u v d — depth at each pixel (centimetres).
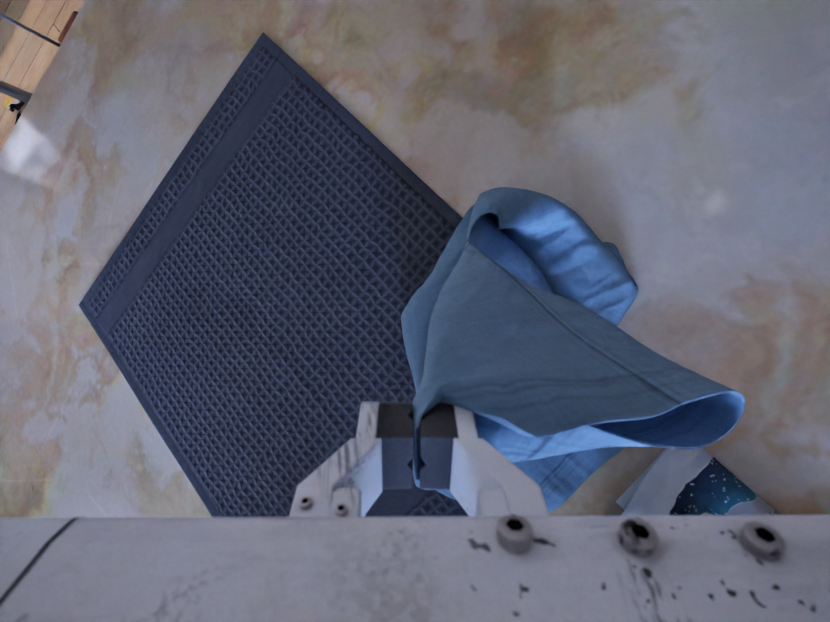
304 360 39.9
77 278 52.3
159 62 48.7
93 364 50.6
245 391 42.2
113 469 48.7
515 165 34.0
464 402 12.4
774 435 27.5
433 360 14.7
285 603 6.9
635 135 31.0
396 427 11.9
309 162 40.6
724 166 29.0
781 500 27.2
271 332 41.4
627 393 15.6
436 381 13.6
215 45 45.8
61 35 84.9
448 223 35.5
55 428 52.6
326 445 38.8
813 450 26.8
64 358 52.5
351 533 8.0
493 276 22.6
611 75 31.8
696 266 29.4
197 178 45.6
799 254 27.4
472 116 35.4
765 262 28.0
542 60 33.6
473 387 12.5
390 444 11.6
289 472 40.0
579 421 12.8
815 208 27.2
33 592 6.9
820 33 27.5
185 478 44.9
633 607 6.9
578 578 7.3
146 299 47.5
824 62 27.3
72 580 7.1
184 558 7.5
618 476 30.6
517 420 12.2
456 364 14.6
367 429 11.8
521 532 7.7
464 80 35.8
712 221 29.2
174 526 8.1
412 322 33.1
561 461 31.5
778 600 7.1
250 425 41.8
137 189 49.2
